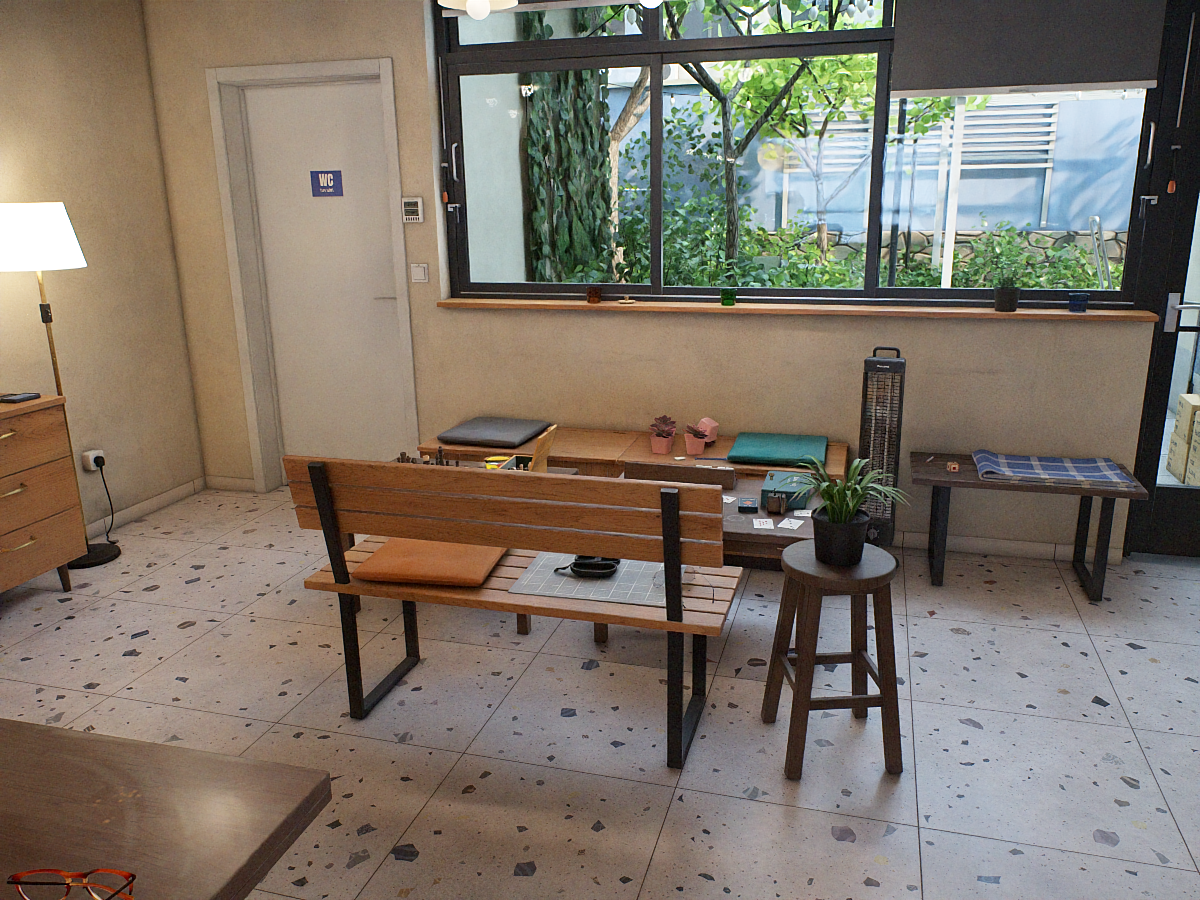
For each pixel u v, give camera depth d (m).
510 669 3.010
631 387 4.153
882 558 2.421
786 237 12.961
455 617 3.387
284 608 3.482
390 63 4.062
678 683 2.404
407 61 4.053
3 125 3.692
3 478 3.289
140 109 4.364
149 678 2.986
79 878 1.054
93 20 4.078
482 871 2.111
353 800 2.366
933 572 3.581
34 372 3.895
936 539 3.545
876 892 2.031
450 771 2.480
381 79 4.092
